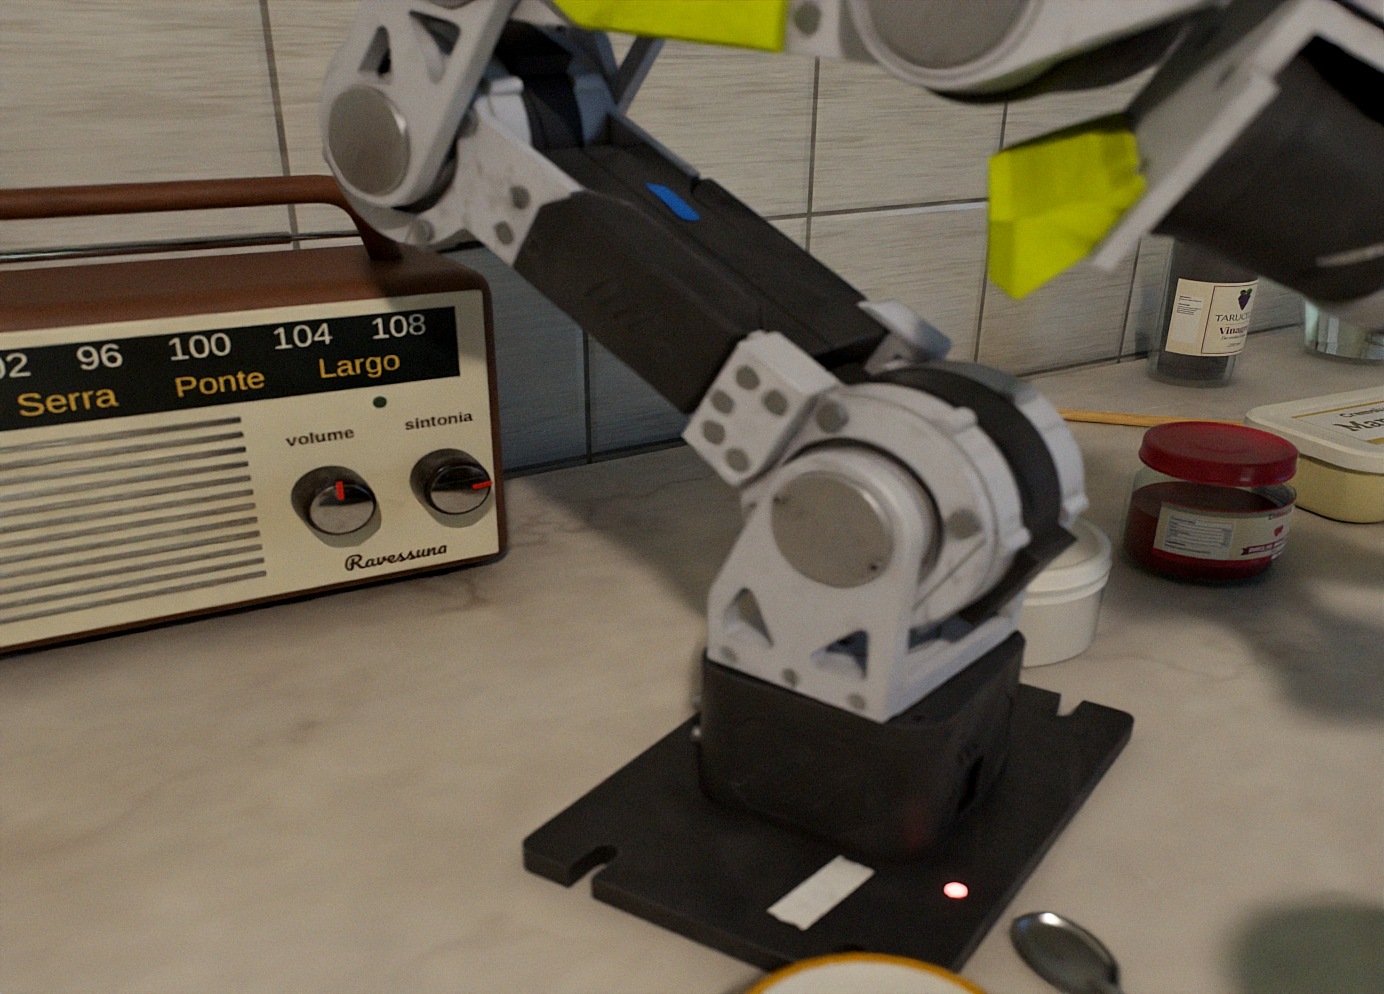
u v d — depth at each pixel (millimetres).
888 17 279
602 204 372
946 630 398
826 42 303
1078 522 546
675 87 701
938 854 389
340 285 502
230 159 594
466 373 536
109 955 355
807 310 373
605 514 660
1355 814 426
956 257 866
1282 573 606
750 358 342
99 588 499
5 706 476
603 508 668
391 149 392
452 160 399
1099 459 752
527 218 386
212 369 485
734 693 387
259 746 454
